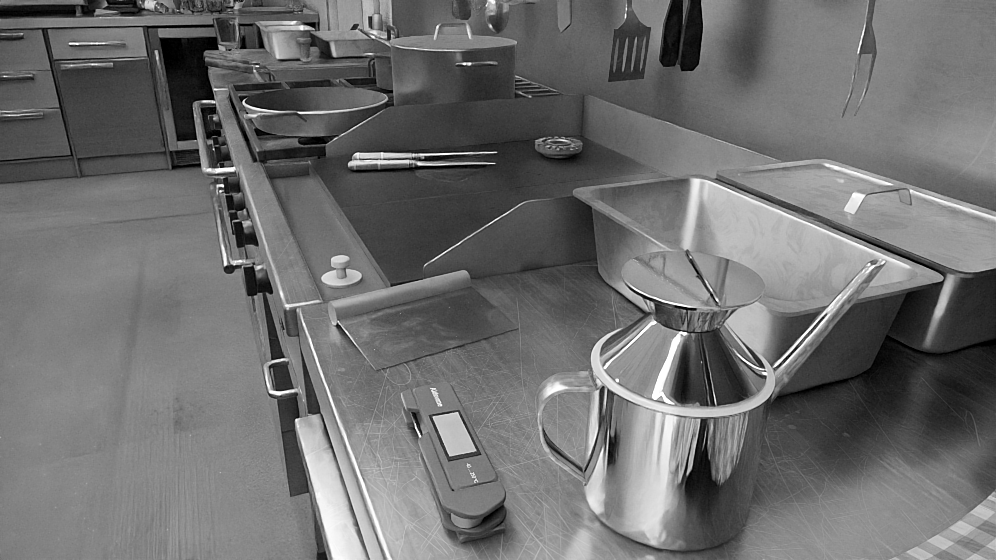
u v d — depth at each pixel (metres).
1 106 3.987
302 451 0.640
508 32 1.880
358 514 0.515
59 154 4.183
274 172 1.257
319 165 1.235
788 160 1.045
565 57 1.616
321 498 0.582
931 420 0.568
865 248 0.634
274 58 2.494
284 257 0.859
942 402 0.592
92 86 4.117
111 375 2.294
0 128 4.024
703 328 0.410
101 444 1.972
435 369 0.630
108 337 2.519
